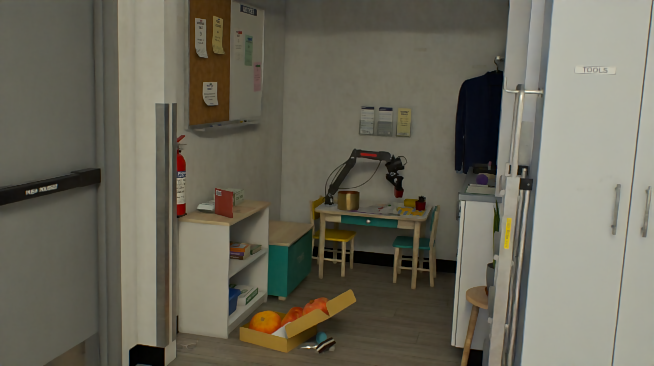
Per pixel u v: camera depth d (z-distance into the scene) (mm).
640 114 2140
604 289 2245
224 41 4000
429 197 5036
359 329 3851
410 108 4973
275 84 5013
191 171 3727
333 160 5190
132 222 3152
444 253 5069
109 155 2957
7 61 2387
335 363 3377
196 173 3792
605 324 2261
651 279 2202
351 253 5071
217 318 3635
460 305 3356
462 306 3354
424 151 4996
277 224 4765
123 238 3084
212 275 3605
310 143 5218
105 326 3077
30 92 2516
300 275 4584
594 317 2267
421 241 4826
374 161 5106
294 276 4431
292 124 5234
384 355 3498
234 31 4134
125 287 3134
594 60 2150
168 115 3103
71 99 2761
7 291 2477
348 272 4988
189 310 3673
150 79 3060
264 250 4147
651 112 2129
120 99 2972
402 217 4539
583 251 2245
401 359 3455
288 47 5152
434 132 4956
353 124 5107
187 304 3671
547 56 2219
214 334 3654
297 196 5310
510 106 3154
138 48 3053
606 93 2155
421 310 4212
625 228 2200
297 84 5176
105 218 2998
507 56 3125
